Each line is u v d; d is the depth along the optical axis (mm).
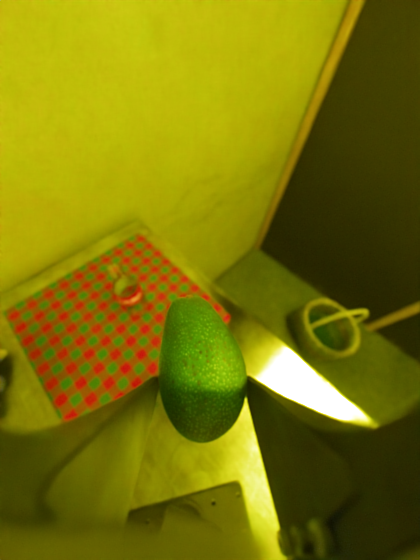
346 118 973
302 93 924
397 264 1190
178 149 627
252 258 1901
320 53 836
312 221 1409
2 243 447
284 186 1384
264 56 641
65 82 362
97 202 545
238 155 869
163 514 302
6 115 337
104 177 517
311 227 1442
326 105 997
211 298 507
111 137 471
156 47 425
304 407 76
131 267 544
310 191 1298
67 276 519
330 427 53
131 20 373
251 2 508
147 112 493
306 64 815
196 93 554
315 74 904
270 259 1906
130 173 562
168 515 223
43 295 488
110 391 389
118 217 625
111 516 70
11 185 397
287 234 1628
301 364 435
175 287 518
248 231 1583
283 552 72
